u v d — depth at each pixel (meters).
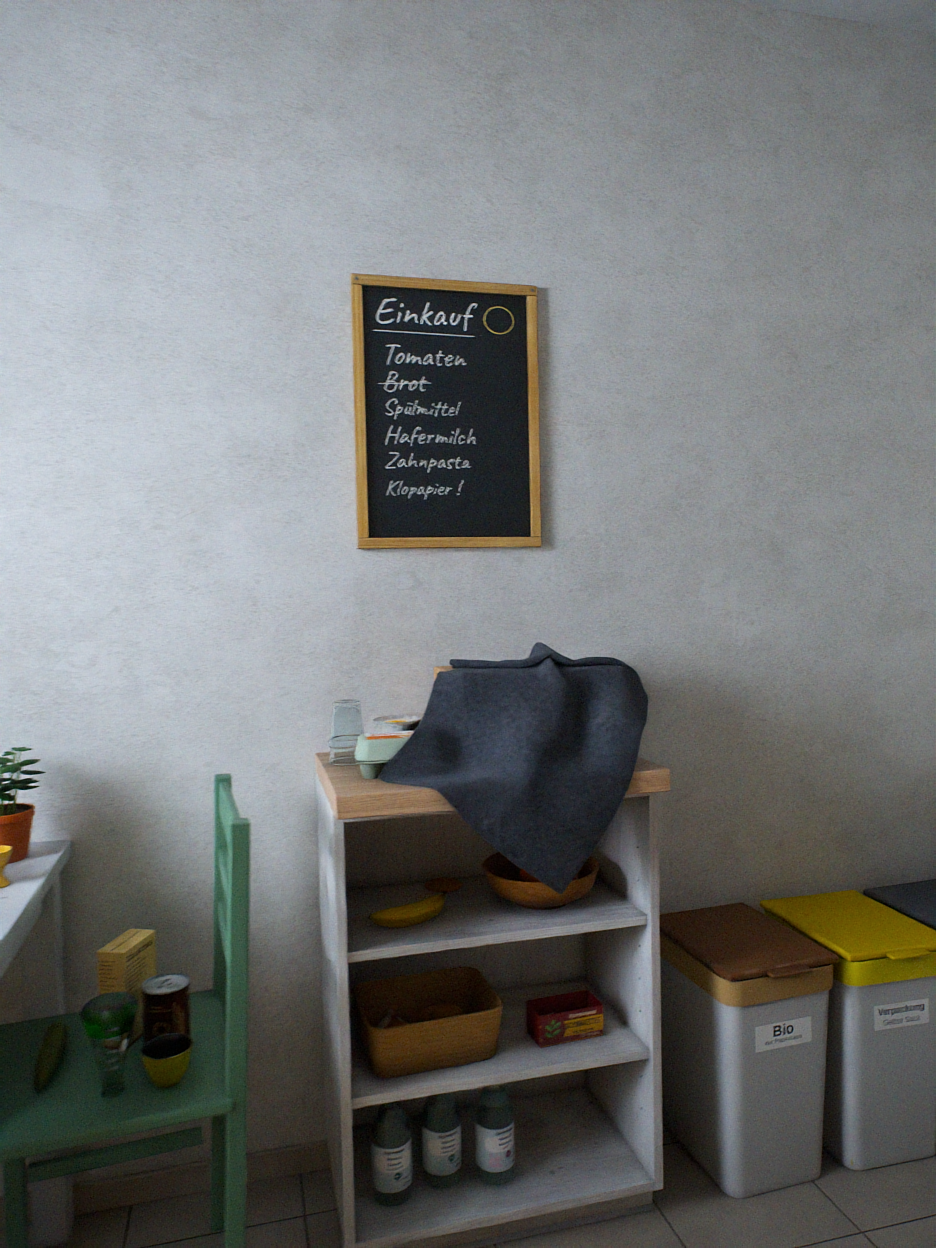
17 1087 1.355
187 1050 1.345
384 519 1.818
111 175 1.671
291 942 1.811
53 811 1.687
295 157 1.755
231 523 1.750
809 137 2.042
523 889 1.626
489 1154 1.635
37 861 1.549
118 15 1.664
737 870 2.067
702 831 2.040
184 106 1.699
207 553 1.741
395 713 1.848
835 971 1.780
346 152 1.779
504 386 1.872
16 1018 1.685
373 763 1.523
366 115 1.787
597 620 1.955
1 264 1.630
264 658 1.776
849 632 2.120
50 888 1.611
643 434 1.966
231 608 1.756
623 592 1.968
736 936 1.841
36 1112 1.288
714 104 1.979
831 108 2.054
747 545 2.042
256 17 1.726
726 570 2.031
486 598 1.888
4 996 1.678
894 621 2.151
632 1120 1.732
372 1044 1.553
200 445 1.730
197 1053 1.442
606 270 1.929
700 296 1.988
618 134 1.924
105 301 1.677
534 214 1.883
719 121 1.984
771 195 2.023
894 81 2.094
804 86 2.034
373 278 1.786
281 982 1.809
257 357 1.751
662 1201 1.716
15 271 1.636
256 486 1.759
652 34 1.935
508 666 1.707
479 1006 1.735
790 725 2.089
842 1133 1.803
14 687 1.662
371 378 1.800
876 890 2.096
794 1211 1.682
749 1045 1.694
